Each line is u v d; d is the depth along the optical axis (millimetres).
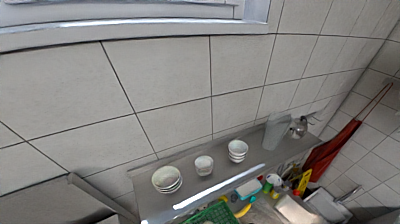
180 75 452
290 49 601
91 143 451
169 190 527
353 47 823
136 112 460
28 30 233
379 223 1273
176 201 559
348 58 879
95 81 352
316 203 1982
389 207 1348
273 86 710
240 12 491
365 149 1350
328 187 1870
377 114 1173
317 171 1828
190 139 670
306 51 655
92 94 367
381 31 854
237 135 824
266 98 746
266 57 569
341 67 911
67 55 294
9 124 314
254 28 446
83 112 383
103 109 404
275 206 1144
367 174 1415
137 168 613
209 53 450
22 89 290
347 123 1399
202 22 368
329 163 1679
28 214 418
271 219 1092
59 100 338
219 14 464
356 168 1486
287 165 1904
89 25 271
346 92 1244
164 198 565
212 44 435
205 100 565
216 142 769
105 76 356
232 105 658
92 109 390
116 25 291
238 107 687
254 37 486
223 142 801
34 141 364
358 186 1473
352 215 1693
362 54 933
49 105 334
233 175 657
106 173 557
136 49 351
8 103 291
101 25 280
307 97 954
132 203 772
